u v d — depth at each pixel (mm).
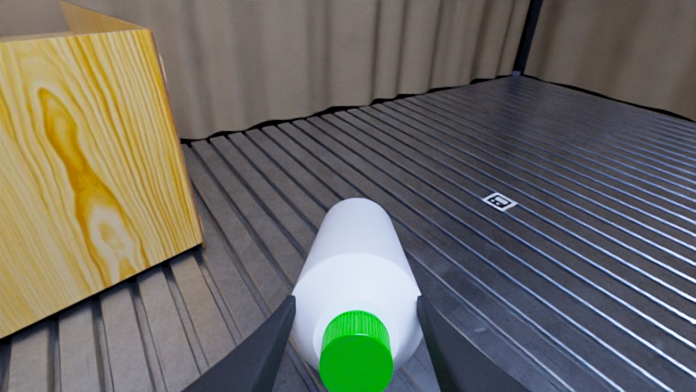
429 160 749
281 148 796
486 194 646
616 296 455
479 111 1003
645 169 743
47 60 315
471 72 1205
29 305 380
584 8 1138
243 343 120
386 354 134
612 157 786
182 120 782
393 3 943
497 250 521
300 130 879
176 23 683
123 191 403
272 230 544
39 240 363
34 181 342
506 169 726
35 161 337
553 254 517
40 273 375
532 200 645
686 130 929
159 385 358
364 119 929
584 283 481
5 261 350
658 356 393
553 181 691
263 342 120
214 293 456
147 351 388
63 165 354
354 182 667
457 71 1171
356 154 778
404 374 370
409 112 981
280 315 142
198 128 791
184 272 468
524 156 777
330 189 657
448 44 1119
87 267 407
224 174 678
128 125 381
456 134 866
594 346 394
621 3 1062
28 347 374
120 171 393
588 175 715
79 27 518
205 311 418
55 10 595
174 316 411
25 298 374
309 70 883
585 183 689
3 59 296
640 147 833
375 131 867
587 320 423
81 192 374
